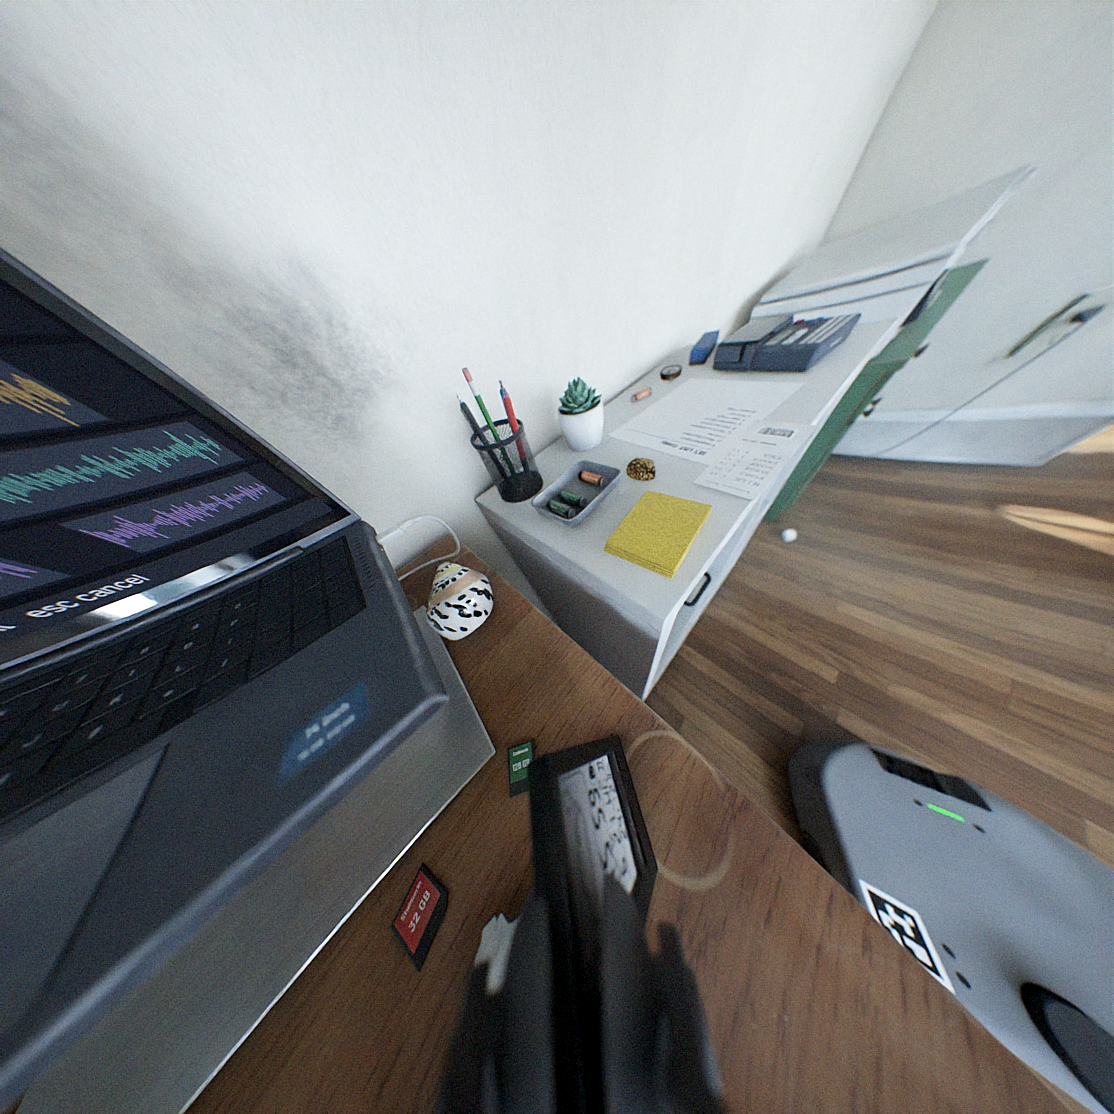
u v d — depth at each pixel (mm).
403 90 248
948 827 516
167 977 186
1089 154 832
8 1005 93
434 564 380
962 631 810
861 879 494
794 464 664
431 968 161
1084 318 891
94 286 202
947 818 521
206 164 209
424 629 301
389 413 312
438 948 164
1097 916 471
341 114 233
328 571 189
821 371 433
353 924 178
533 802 97
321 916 180
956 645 792
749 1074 130
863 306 690
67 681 168
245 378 242
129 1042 177
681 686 848
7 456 154
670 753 189
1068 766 651
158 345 218
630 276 476
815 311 734
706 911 149
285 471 195
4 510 159
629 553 268
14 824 124
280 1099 156
